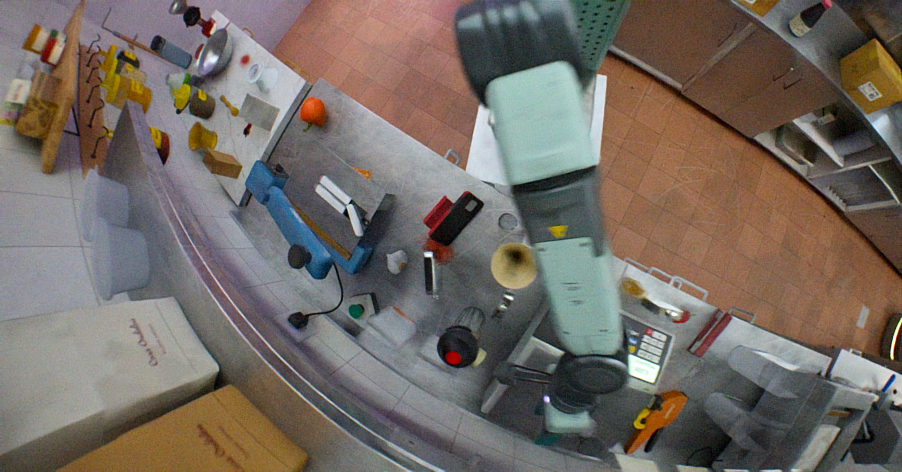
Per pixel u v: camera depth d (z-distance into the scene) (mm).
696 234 1598
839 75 876
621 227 1612
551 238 220
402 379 579
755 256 1556
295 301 589
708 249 1576
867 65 708
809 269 1515
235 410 141
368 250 692
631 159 1702
